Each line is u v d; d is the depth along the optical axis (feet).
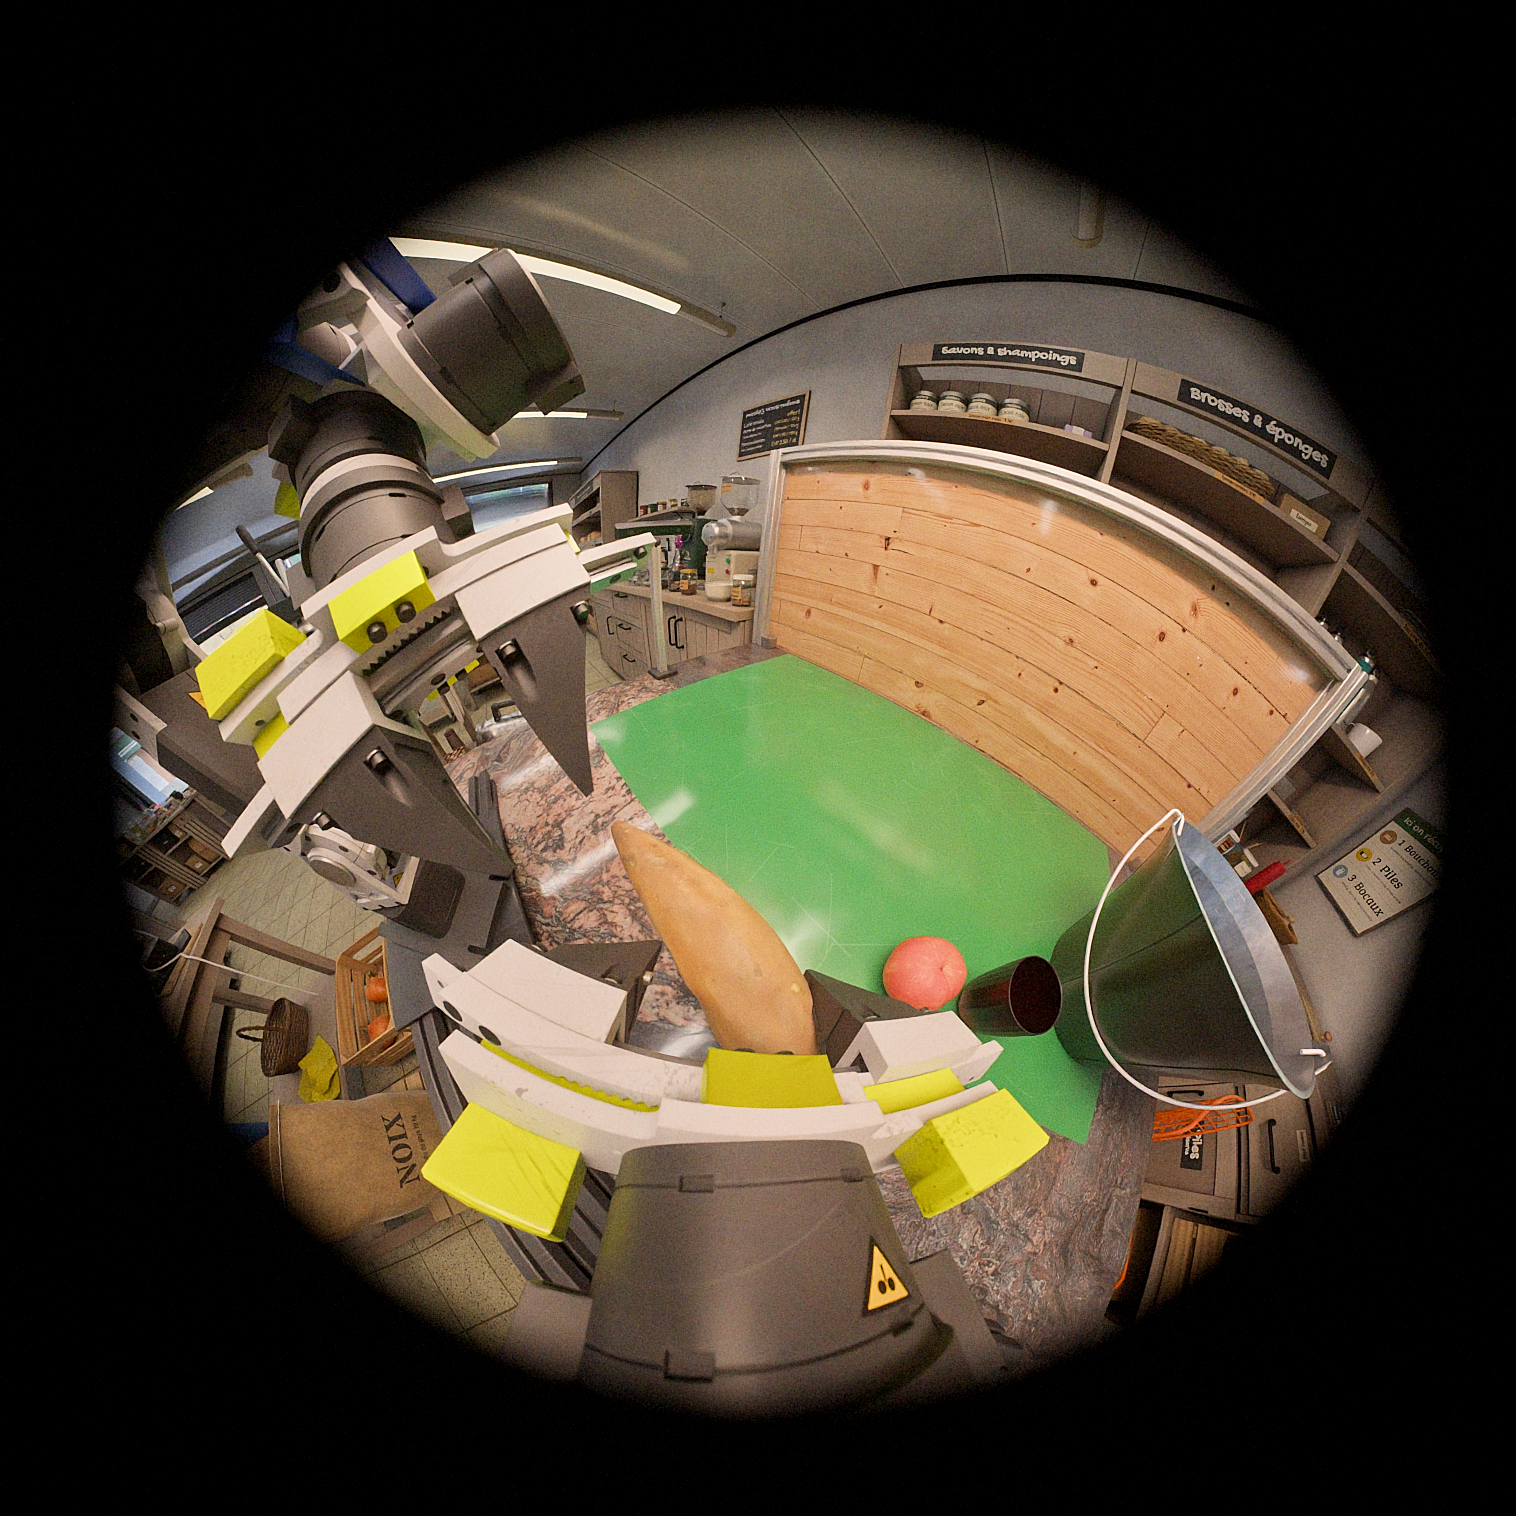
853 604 2.105
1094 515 0.616
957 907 0.999
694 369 2.183
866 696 2.290
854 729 1.893
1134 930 0.391
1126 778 1.079
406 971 0.295
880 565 1.772
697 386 2.609
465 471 2.594
